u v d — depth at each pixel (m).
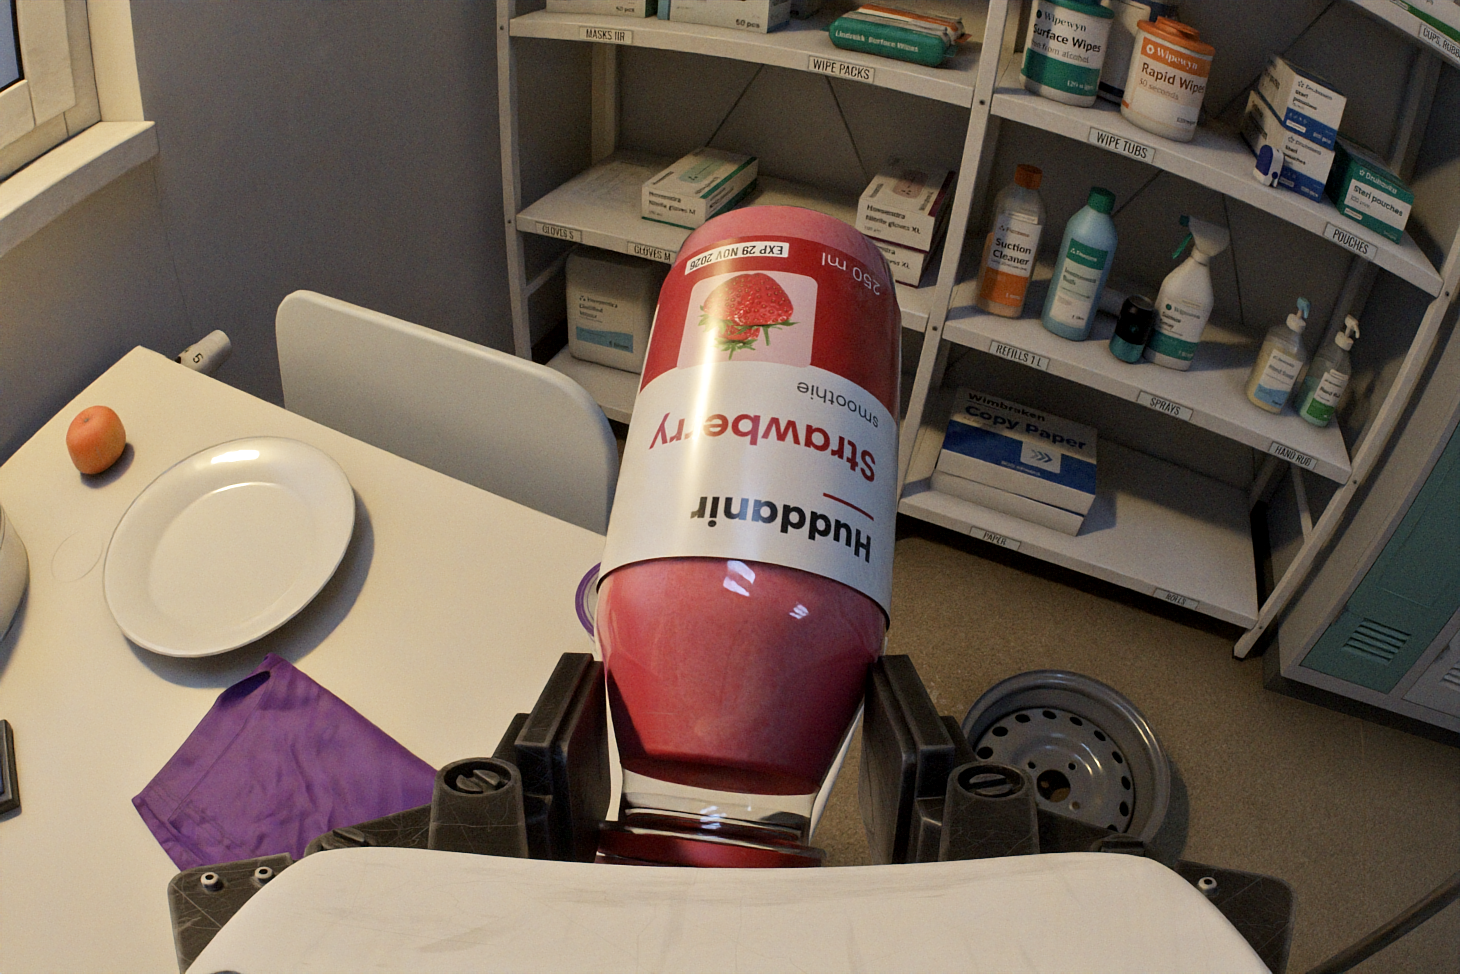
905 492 1.548
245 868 0.086
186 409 0.645
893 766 0.119
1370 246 0.878
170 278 0.866
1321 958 0.929
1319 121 0.863
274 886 0.065
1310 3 0.979
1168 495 1.594
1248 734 1.293
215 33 0.770
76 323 0.737
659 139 1.714
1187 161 0.955
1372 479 1.116
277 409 0.652
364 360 0.646
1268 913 0.074
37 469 0.571
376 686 0.467
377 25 1.039
